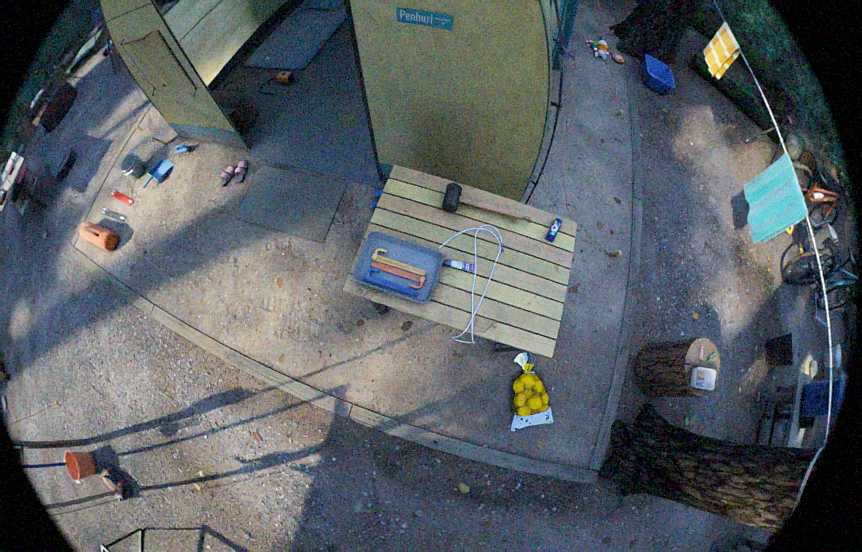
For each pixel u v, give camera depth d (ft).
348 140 7.024
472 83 3.559
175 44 3.760
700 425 5.103
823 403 2.772
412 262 3.778
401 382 5.573
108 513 4.286
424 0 2.631
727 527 4.127
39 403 4.933
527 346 3.509
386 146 5.473
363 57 3.639
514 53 2.966
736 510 1.930
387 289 3.678
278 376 5.568
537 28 2.547
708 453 2.973
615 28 8.609
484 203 3.843
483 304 3.649
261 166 6.865
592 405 5.385
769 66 8.030
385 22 3.042
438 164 5.514
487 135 4.384
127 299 5.958
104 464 4.730
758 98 8.691
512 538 4.693
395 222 3.937
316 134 7.098
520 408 5.266
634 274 6.103
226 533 4.586
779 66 10.515
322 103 7.395
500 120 4.036
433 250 3.714
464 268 3.723
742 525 4.014
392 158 5.783
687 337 5.713
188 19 5.309
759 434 4.713
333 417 5.385
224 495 4.847
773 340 5.254
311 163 6.856
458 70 3.438
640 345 5.694
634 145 7.106
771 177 3.102
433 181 4.101
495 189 5.654
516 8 2.422
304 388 5.515
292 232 6.374
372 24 3.094
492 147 4.604
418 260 3.785
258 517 4.750
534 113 3.662
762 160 7.380
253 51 8.261
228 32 7.017
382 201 4.020
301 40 8.185
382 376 5.604
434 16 2.785
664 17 6.519
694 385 3.937
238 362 5.626
